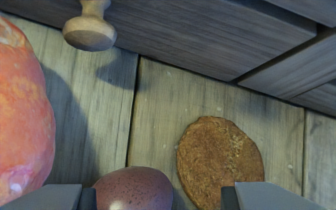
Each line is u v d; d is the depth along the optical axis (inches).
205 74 25.24
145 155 23.50
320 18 20.75
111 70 23.73
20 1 21.47
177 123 24.45
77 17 20.14
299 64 23.76
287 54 23.51
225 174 24.30
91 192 3.93
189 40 22.90
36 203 3.62
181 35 22.63
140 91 24.10
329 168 27.33
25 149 17.56
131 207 20.14
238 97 26.05
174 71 24.97
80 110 22.77
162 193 20.95
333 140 27.82
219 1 20.43
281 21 21.26
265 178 25.67
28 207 3.55
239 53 23.43
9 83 17.71
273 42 22.47
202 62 24.34
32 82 18.46
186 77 25.15
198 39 22.78
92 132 22.77
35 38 22.66
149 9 21.25
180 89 24.89
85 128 22.69
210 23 21.71
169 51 23.79
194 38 22.74
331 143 27.73
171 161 23.93
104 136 22.94
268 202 3.59
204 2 20.56
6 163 17.08
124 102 23.64
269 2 21.19
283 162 26.28
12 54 18.18
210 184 23.93
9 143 17.22
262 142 26.04
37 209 3.51
